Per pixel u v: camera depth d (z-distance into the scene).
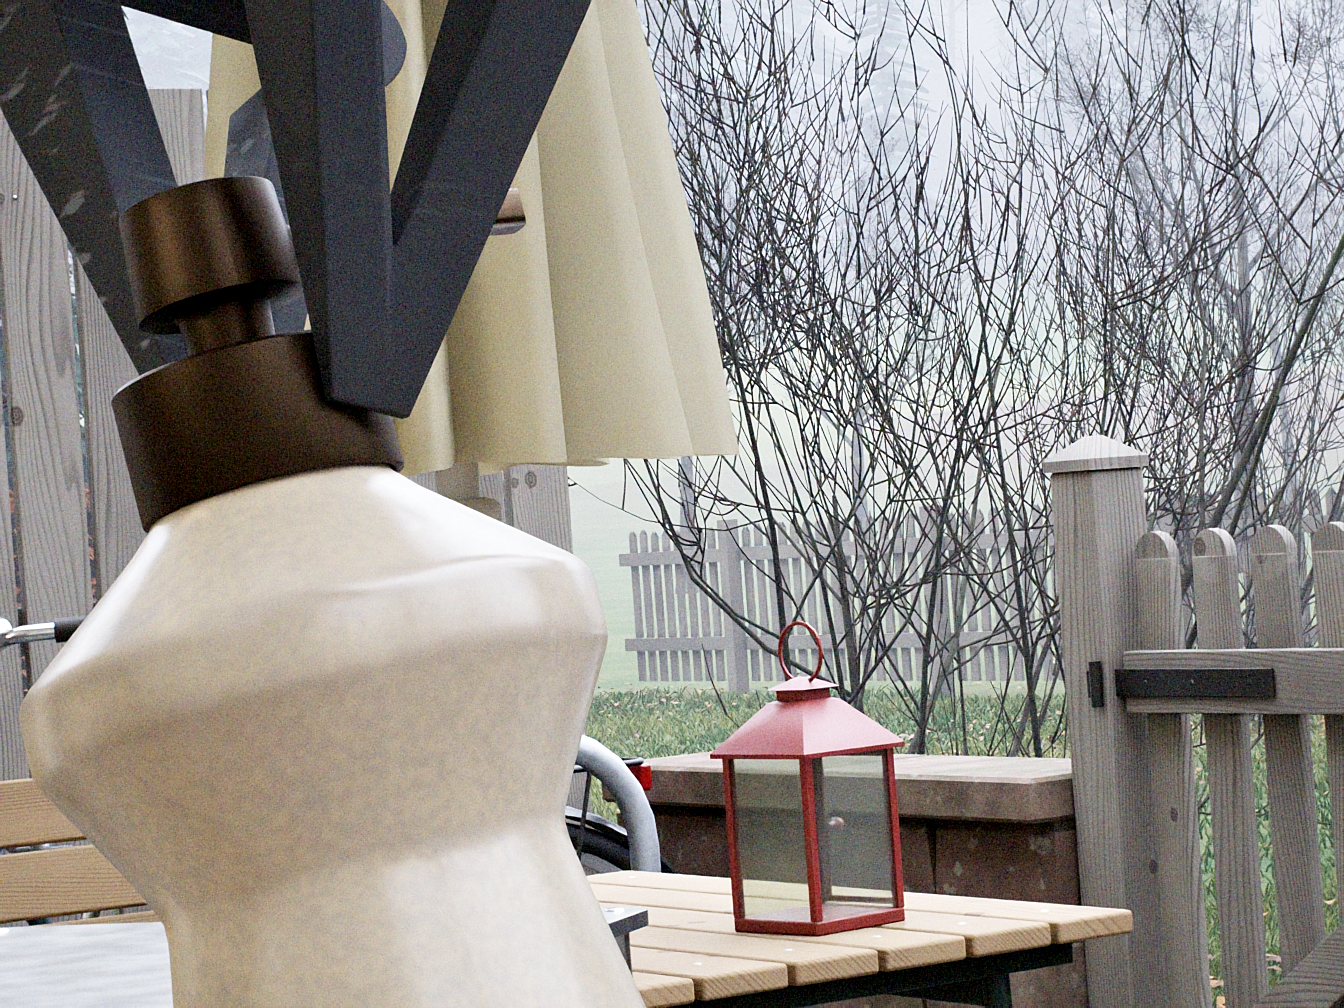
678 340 3.226
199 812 0.398
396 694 0.394
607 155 3.152
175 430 0.416
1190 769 4.785
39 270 5.295
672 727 18.778
